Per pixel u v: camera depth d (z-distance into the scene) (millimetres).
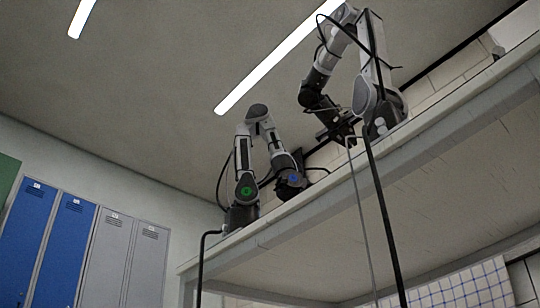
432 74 2288
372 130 552
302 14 2029
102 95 2471
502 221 699
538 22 1406
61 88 2385
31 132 2667
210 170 3254
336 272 874
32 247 1874
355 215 628
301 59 2298
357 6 1982
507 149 487
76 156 2882
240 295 916
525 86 344
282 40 2176
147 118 2687
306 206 583
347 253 773
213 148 3004
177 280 2962
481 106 385
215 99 2561
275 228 627
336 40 836
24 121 2632
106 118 2664
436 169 522
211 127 2797
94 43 2107
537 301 858
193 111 2649
